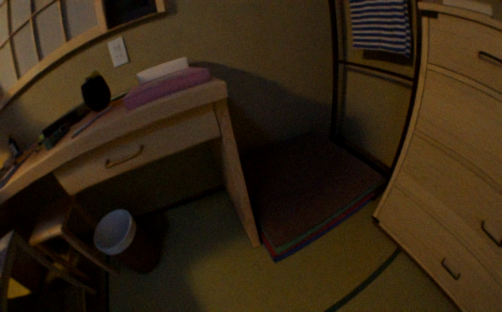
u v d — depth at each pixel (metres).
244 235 0.816
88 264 0.662
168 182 0.948
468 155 0.244
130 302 0.523
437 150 0.346
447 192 0.326
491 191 0.169
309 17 0.792
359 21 0.621
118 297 0.532
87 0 0.360
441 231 0.346
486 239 0.161
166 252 0.766
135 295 0.558
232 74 0.812
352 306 0.442
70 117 0.381
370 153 1.103
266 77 0.887
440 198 0.353
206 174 1.027
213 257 0.734
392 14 0.453
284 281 0.600
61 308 0.281
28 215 0.558
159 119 0.316
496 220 0.138
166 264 0.709
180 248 0.784
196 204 1.023
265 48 0.805
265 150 0.976
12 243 0.183
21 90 0.348
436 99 0.308
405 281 0.433
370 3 0.510
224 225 0.879
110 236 0.645
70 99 0.528
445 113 0.293
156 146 0.359
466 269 0.209
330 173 0.750
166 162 0.889
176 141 0.374
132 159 0.347
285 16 0.750
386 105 0.858
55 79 0.447
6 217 0.377
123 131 0.294
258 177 0.812
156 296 0.567
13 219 0.442
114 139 0.310
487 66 0.124
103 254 0.735
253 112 0.958
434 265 0.359
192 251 0.767
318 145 0.938
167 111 0.315
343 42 0.949
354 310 0.425
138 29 0.542
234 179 0.502
